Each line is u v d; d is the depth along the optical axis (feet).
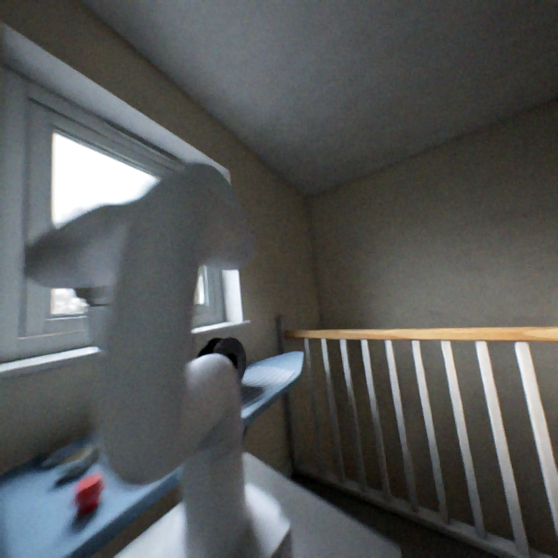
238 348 2.667
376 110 4.471
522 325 4.823
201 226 0.543
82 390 2.044
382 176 6.579
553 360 4.554
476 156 5.356
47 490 1.288
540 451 2.763
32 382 1.791
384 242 6.491
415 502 3.488
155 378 0.484
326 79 3.730
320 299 7.616
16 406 1.704
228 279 4.324
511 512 2.881
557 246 4.570
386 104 4.352
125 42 2.913
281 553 0.760
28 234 2.237
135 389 0.478
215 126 4.239
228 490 0.776
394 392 3.707
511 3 2.957
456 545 3.077
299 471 4.637
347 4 2.796
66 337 2.348
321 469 4.412
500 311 5.030
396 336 3.668
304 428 5.462
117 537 2.104
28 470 1.486
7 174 2.157
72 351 2.254
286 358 3.719
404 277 6.163
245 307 4.212
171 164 3.808
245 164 4.937
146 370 0.481
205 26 2.869
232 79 3.572
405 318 6.118
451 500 5.425
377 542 0.935
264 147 5.200
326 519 1.054
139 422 0.477
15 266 2.114
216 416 0.720
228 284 4.319
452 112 4.727
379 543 0.930
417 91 4.135
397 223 6.307
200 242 0.540
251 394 2.362
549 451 2.710
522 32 3.321
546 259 4.652
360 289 6.847
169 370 0.495
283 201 6.346
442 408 5.583
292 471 4.667
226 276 4.360
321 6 2.790
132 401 0.477
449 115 4.802
